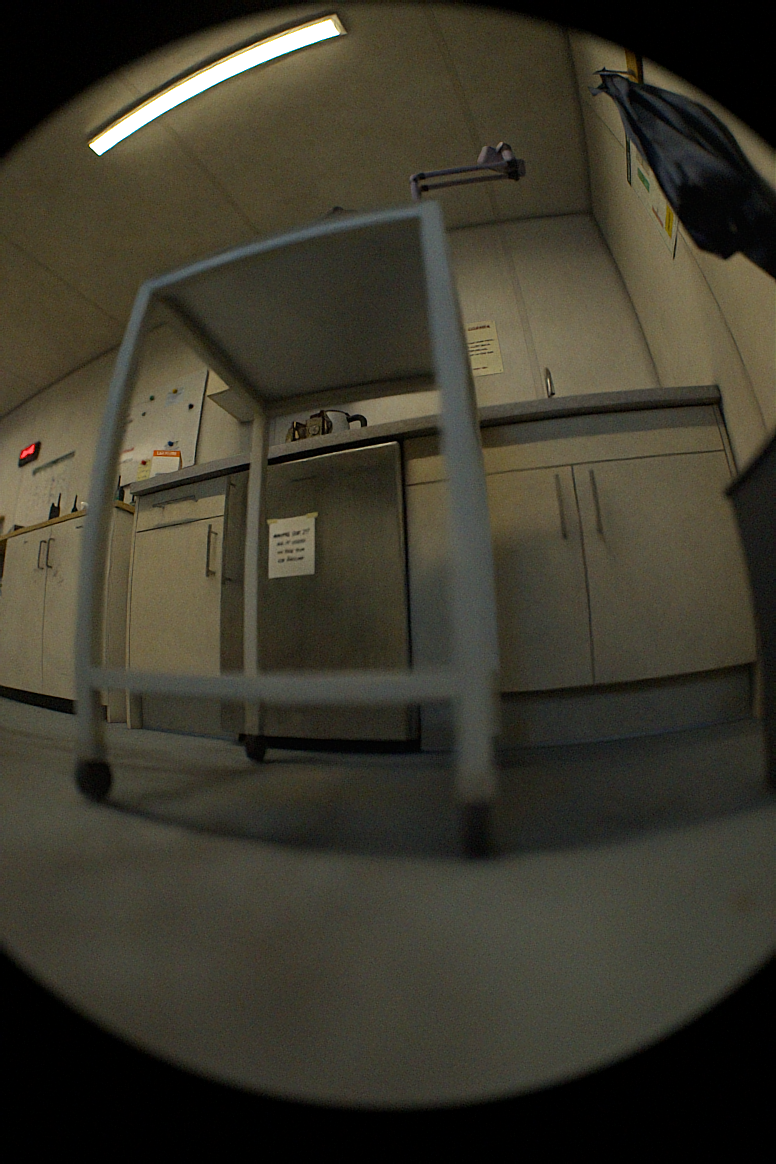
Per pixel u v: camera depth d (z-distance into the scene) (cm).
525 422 134.3
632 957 21.2
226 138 155.7
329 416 175.4
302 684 55.1
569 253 203.5
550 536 125.8
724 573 108.5
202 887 36.7
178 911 30.7
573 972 21.3
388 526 136.1
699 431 117.4
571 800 65.3
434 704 132.5
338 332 104.0
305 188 194.9
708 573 110.1
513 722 124.8
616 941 23.9
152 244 214.4
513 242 214.5
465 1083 12.0
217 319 95.1
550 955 24.2
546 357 196.3
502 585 127.2
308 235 71.8
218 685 57.3
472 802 47.7
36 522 289.0
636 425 123.9
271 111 144.7
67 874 32.1
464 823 46.1
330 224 71.4
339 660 132.4
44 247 189.4
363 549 137.0
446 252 64.3
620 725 115.5
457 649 52.1
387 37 109.2
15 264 192.4
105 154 144.0
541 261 207.2
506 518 130.5
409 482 141.3
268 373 117.9
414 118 154.8
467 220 220.2
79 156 138.8
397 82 134.1
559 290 201.0
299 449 150.8
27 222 166.0
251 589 119.7
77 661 63.1
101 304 252.4
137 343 76.3
